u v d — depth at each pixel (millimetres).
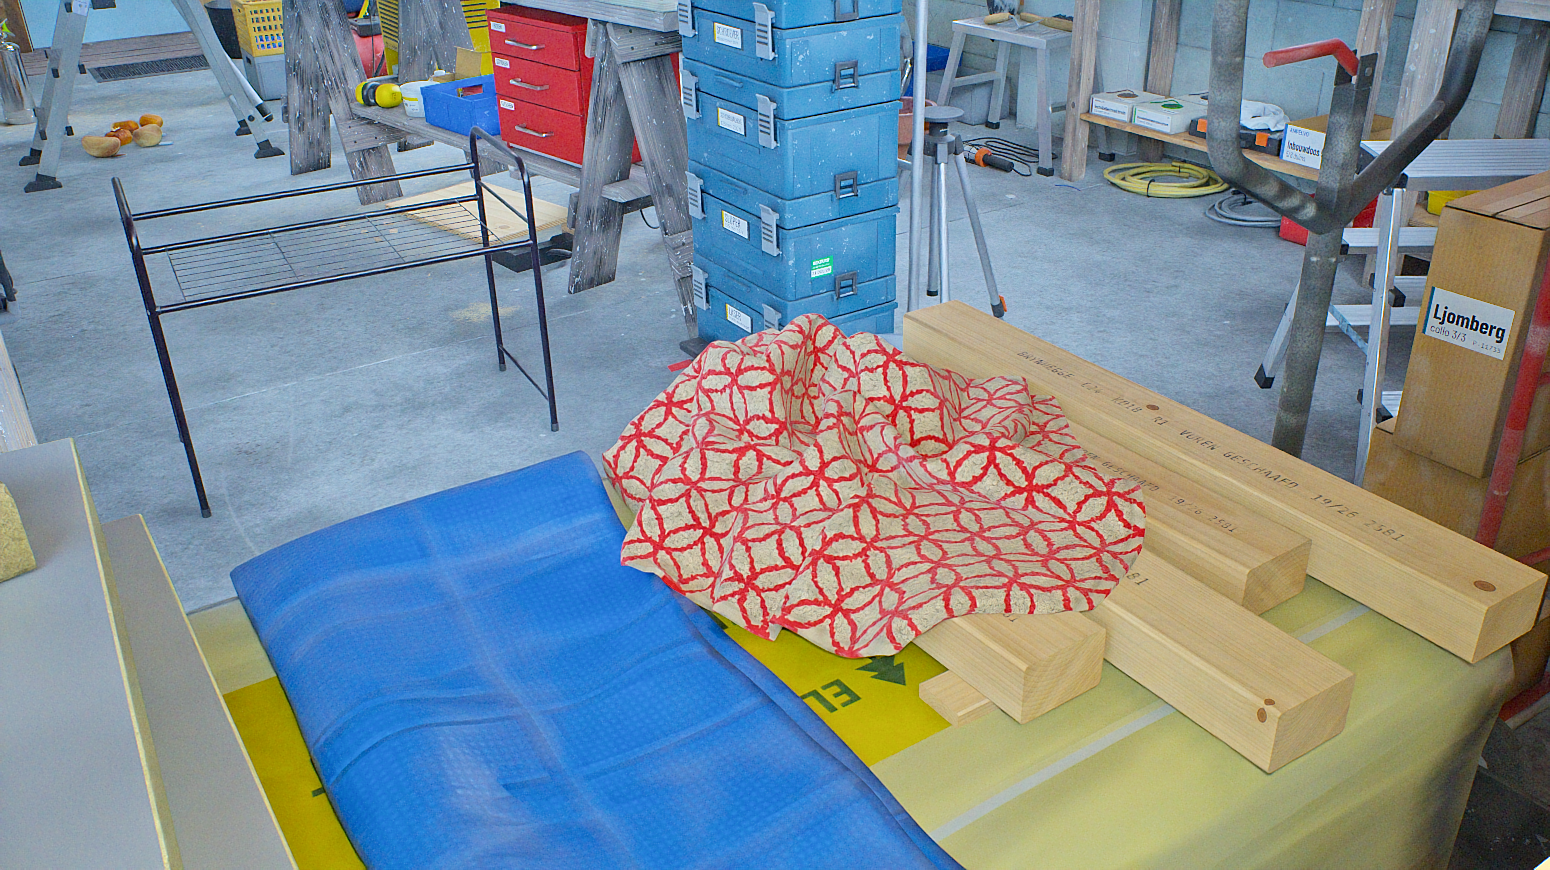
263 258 4020
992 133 5175
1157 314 3470
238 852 615
